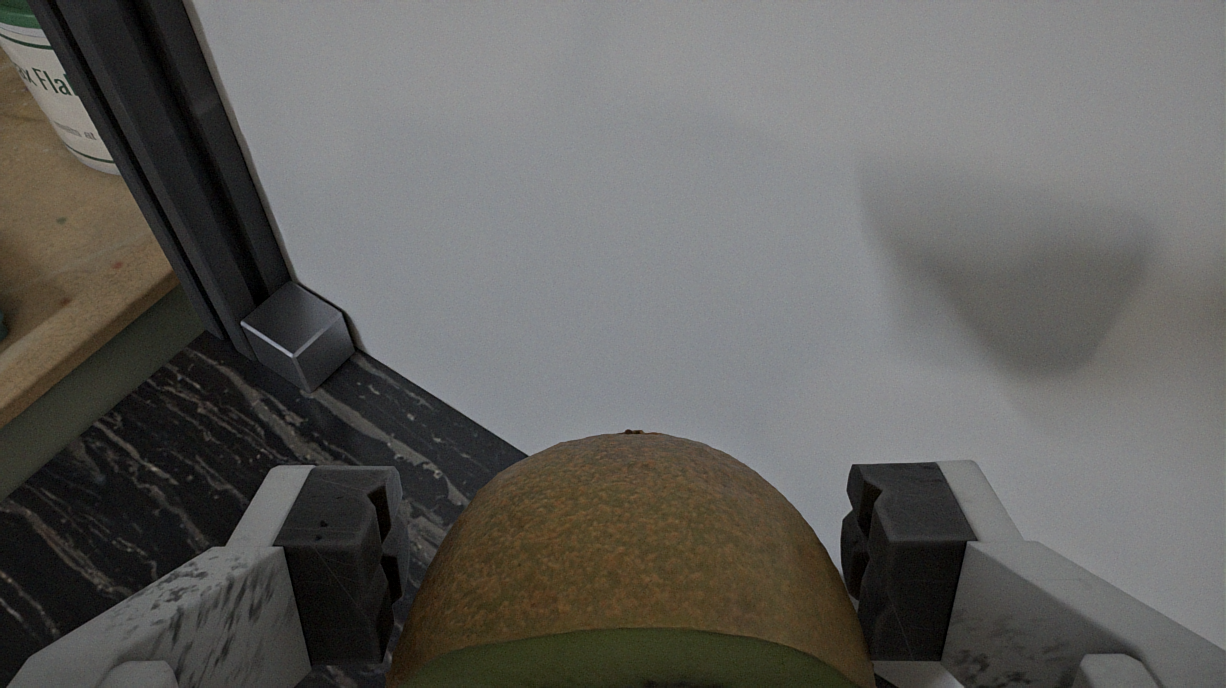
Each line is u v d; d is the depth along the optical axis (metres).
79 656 0.080
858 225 0.233
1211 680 0.076
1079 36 0.169
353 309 0.468
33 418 0.538
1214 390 0.205
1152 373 0.212
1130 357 0.212
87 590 0.416
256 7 0.325
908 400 0.268
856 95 0.206
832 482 0.322
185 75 0.369
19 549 0.427
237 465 0.458
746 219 0.255
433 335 0.433
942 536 0.096
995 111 0.189
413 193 0.352
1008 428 0.252
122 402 0.477
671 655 0.087
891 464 0.108
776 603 0.086
